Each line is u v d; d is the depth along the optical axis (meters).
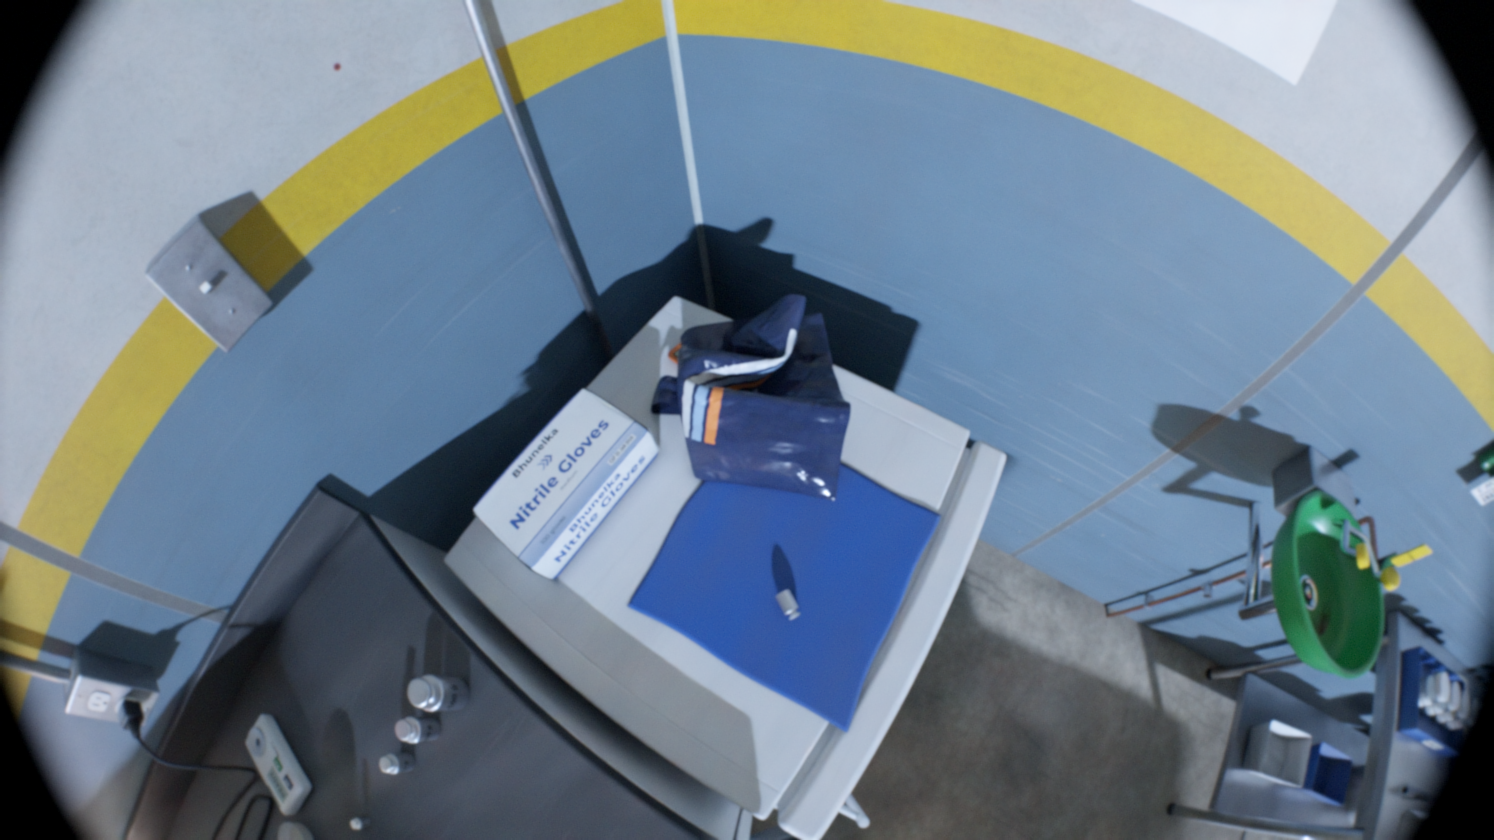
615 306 0.859
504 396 0.710
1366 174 0.186
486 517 0.487
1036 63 0.385
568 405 0.563
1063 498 0.952
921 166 0.590
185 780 0.257
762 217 0.850
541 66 0.465
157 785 0.210
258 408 0.349
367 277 0.418
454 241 0.502
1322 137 0.207
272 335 0.339
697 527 0.539
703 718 0.427
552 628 0.481
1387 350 0.259
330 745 0.346
